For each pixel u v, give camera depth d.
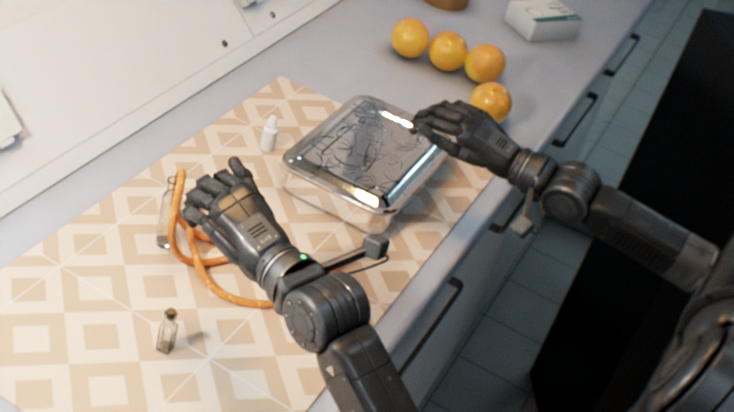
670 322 1.957
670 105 2.018
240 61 1.848
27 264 1.304
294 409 1.165
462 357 2.553
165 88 1.684
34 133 1.461
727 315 0.748
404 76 1.912
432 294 1.391
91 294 1.275
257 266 1.051
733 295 0.771
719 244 1.842
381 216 1.448
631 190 2.130
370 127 1.619
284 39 1.966
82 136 1.522
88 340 1.208
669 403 0.719
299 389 1.193
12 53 1.482
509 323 2.692
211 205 1.090
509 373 2.530
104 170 1.509
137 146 1.576
